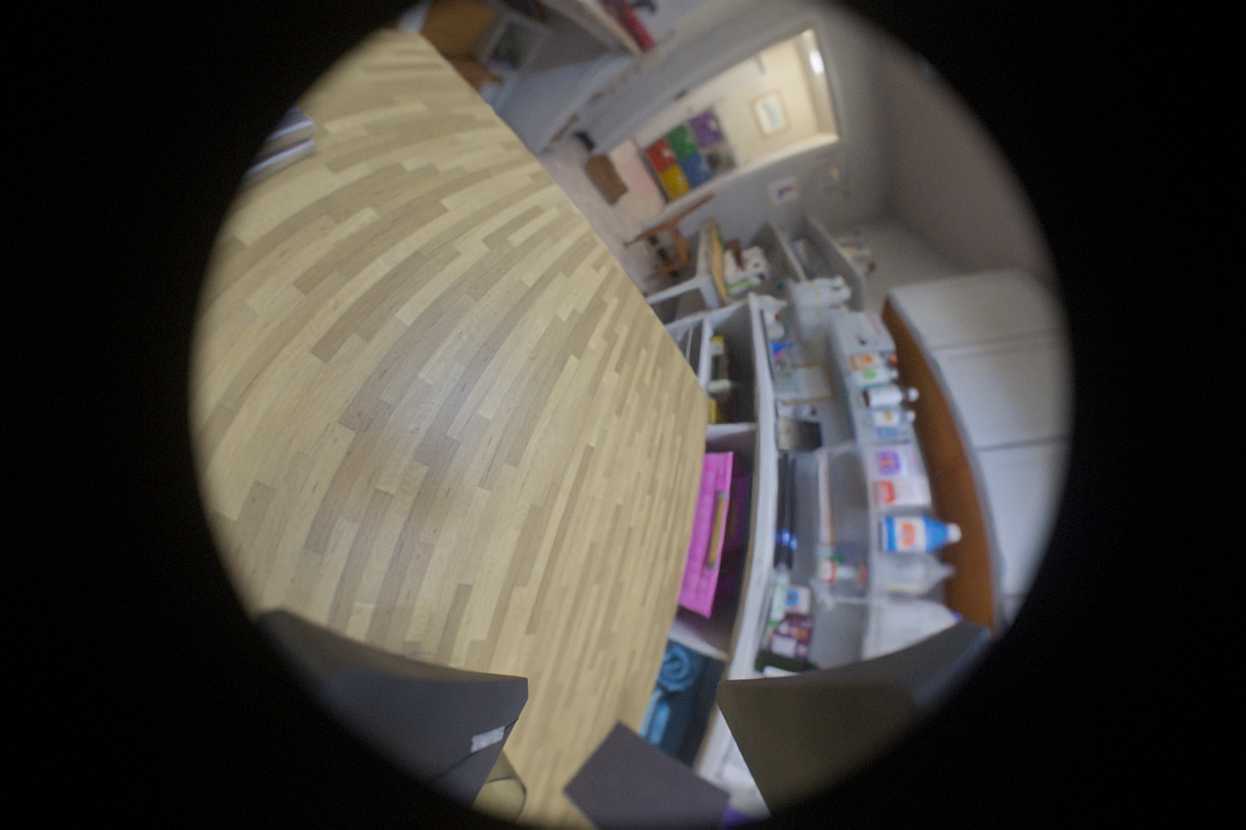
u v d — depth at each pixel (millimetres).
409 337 125
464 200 153
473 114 142
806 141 1554
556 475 218
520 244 205
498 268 185
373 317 104
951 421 406
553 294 239
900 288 641
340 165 64
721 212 1751
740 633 323
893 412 541
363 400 98
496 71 478
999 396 271
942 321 476
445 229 142
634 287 380
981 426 296
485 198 170
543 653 157
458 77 115
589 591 223
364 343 100
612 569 258
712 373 954
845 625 440
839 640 421
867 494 558
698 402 564
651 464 360
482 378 170
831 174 1113
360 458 92
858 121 708
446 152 130
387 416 110
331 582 59
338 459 81
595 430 270
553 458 218
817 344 1121
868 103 577
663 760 128
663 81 928
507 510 171
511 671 127
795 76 1108
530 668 141
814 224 1314
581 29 422
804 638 476
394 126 86
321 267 72
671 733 294
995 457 239
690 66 800
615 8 262
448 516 132
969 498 296
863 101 584
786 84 1222
